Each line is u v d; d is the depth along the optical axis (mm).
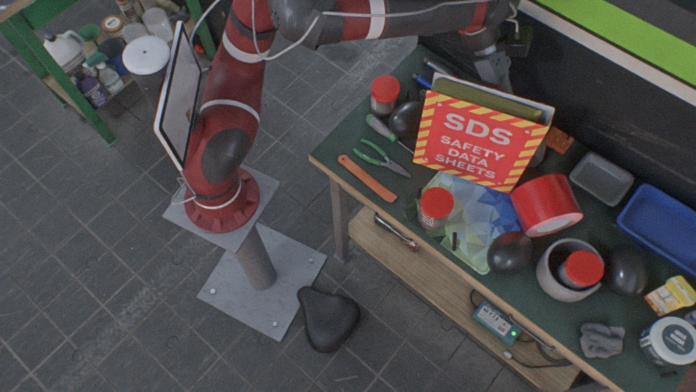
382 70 2620
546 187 1223
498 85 1251
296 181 2363
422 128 1258
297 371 2012
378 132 1446
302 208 2305
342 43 2699
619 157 1382
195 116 1150
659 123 1223
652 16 1053
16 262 2224
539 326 1220
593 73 1246
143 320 2109
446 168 1372
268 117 2513
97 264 2213
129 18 2463
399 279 2159
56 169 2413
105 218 2303
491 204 1353
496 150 1220
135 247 2242
